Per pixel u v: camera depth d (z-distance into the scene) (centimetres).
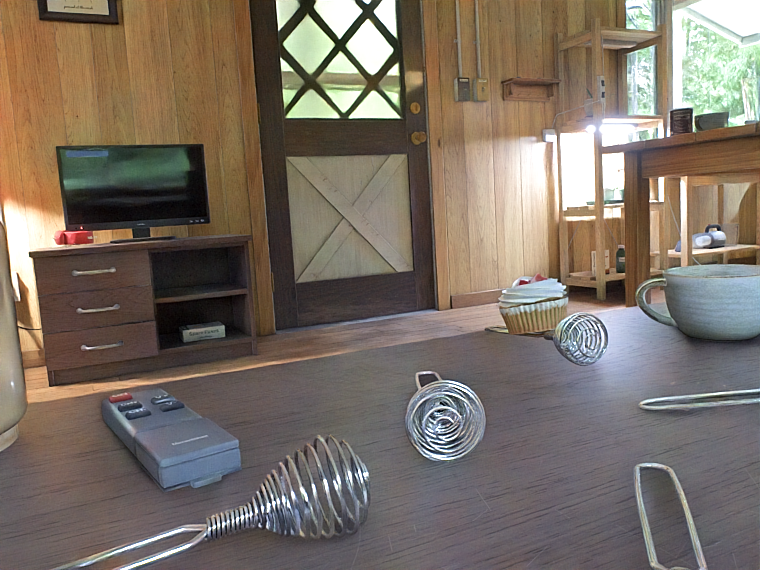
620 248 365.3
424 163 336.5
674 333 64.2
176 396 52.3
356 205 322.9
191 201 265.4
